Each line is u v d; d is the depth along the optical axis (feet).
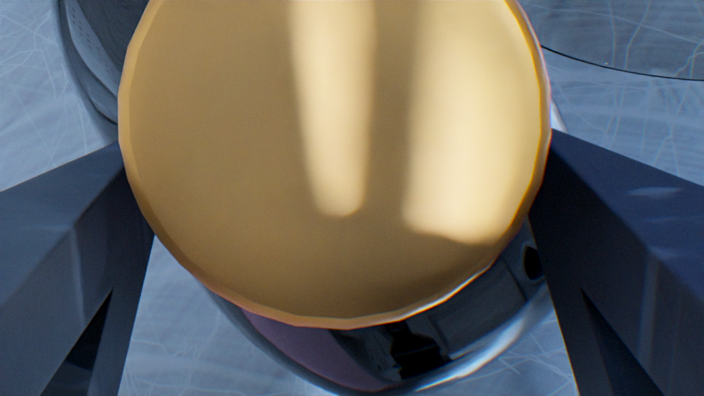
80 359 0.411
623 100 0.904
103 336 0.419
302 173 0.365
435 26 0.363
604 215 0.379
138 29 0.374
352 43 0.365
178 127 0.369
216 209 0.367
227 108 0.367
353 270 0.363
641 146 0.895
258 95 0.367
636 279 0.355
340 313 0.364
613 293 0.376
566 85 0.914
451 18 0.363
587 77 0.912
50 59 0.986
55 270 0.367
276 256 0.365
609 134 0.901
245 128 0.367
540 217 0.452
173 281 0.932
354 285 0.363
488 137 0.361
